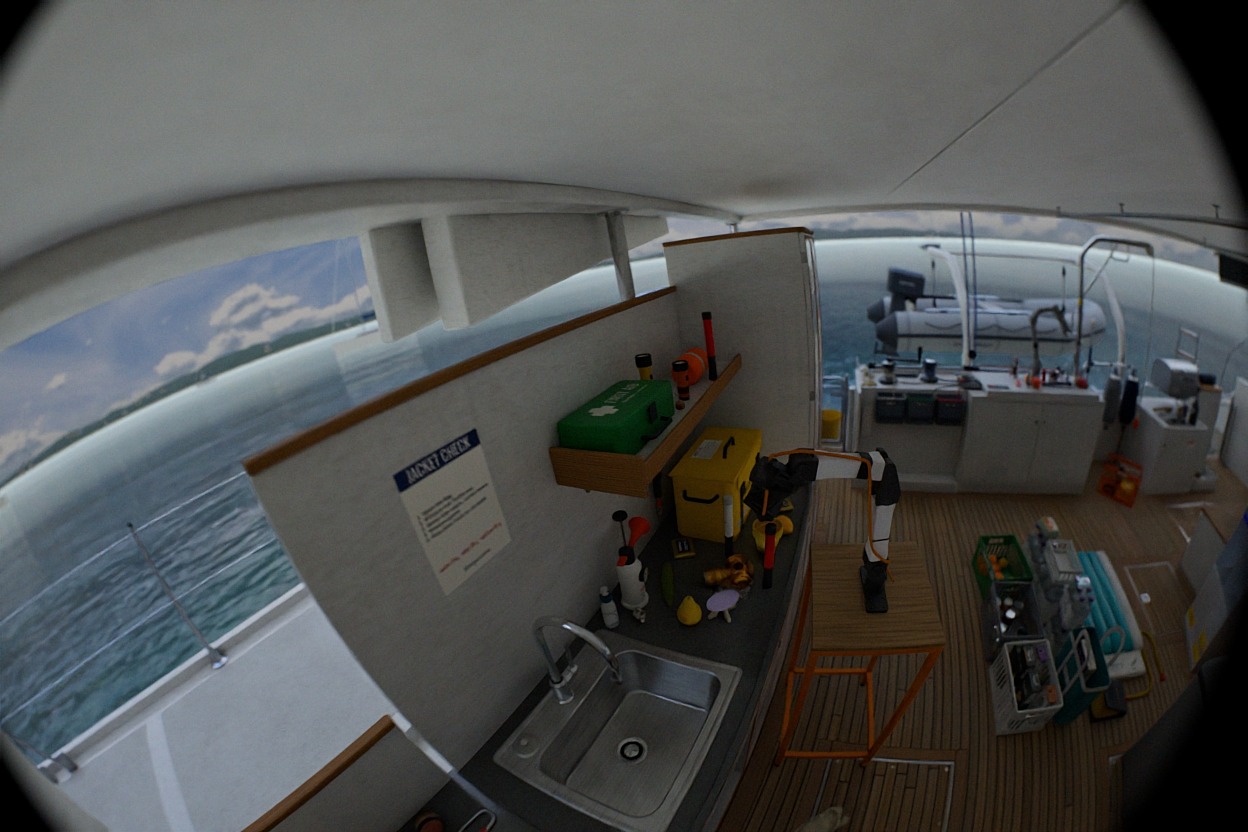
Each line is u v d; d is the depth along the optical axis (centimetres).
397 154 49.4
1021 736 71.1
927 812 68.8
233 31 12.5
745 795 109.1
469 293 98.5
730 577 116.1
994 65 22.2
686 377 123.2
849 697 136.1
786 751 114.1
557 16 25.2
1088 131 25.1
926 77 32.1
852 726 121.9
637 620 112.0
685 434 105.3
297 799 37.7
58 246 17.6
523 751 74.5
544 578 97.2
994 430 207.4
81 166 12.0
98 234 22.6
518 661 88.8
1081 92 16.2
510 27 25.6
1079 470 165.4
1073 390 163.4
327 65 22.3
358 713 81.5
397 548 63.7
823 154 85.4
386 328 99.9
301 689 87.3
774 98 48.5
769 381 153.0
